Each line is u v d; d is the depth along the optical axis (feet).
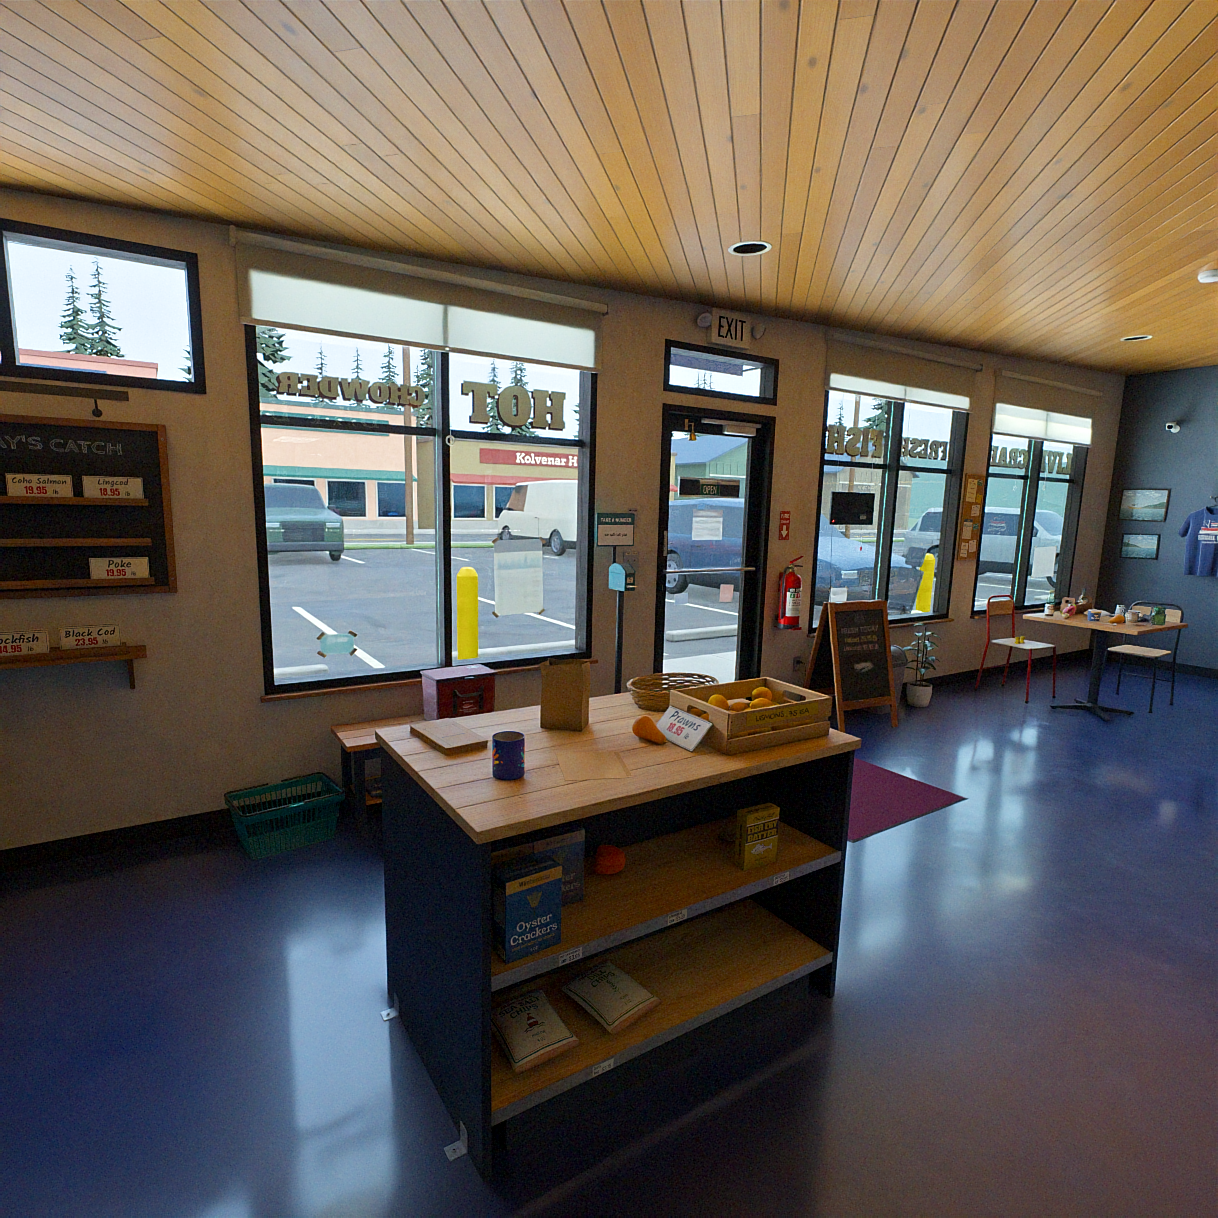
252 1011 7.066
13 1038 6.645
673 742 6.728
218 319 9.902
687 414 14.657
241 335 10.079
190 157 7.802
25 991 7.274
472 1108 5.425
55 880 9.367
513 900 5.257
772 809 6.817
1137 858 10.660
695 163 8.069
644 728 6.754
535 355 12.478
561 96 6.667
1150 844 11.126
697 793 7.632
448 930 5.614
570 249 10.915
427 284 11.310
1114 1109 6.136
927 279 12.689
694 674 8.548
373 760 12.028
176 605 10.139
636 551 14.318
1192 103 6.902
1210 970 8.055
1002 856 10.624
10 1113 5.844
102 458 9.389
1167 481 23.416
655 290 13.217
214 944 8.107
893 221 9.896
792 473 16.357
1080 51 6.055
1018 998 7.515
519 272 12.041
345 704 11.635
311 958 7.900
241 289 9.960
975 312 15.143
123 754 10.059
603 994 6.351
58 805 9.736
